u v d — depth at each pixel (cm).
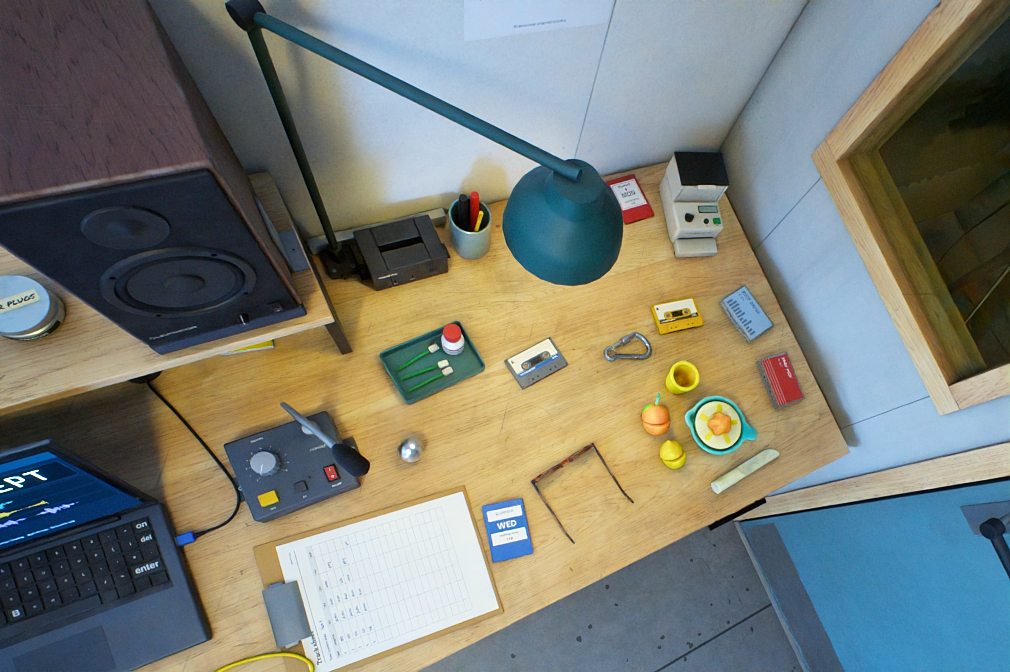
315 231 97.8
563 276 60.1
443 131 88.6
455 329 96.9
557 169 53.6
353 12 65.2
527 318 108.5
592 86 93.4
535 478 101.2
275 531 89.8
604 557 103.9
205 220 53.7
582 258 58.5
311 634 88.0
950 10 76.3
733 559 192.7
